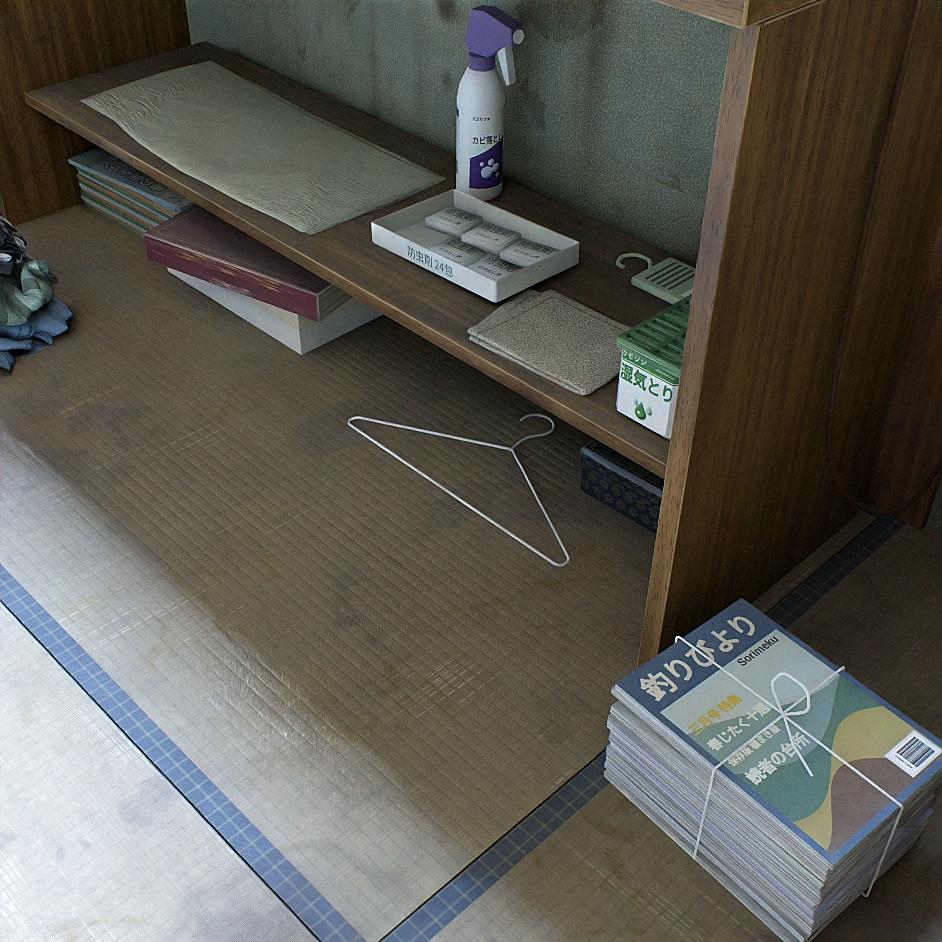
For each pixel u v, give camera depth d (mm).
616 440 1298
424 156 1828
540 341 1421
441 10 1742
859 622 1392
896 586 1439
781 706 1114
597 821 1180
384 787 1207
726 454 1166
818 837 1007
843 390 1302
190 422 1670
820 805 1031
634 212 1644
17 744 1242
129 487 1561
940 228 1315
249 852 1148
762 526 1321
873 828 1014
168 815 1179
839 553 1482
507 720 1275
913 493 1498
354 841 1159
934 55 1080
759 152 944
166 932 1084
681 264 1560
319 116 1938
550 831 1170
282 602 1405
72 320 1868
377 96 1933
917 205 1210
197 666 1327
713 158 943
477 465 1606
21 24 1943
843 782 1050
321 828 1170
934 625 1390
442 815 1183
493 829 1171
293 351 1810
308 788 1205
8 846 1150
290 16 2005
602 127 1618
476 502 1547
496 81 1621
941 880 1135
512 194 1734
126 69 2081
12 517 1513
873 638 1373
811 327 1167
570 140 1671
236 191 1720
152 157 1813
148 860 1140
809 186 1029
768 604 1413
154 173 1790
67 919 1092
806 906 1043
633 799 1193
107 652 1341
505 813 1186
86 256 2022
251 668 1326
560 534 1502
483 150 1663
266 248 1796
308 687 1306
